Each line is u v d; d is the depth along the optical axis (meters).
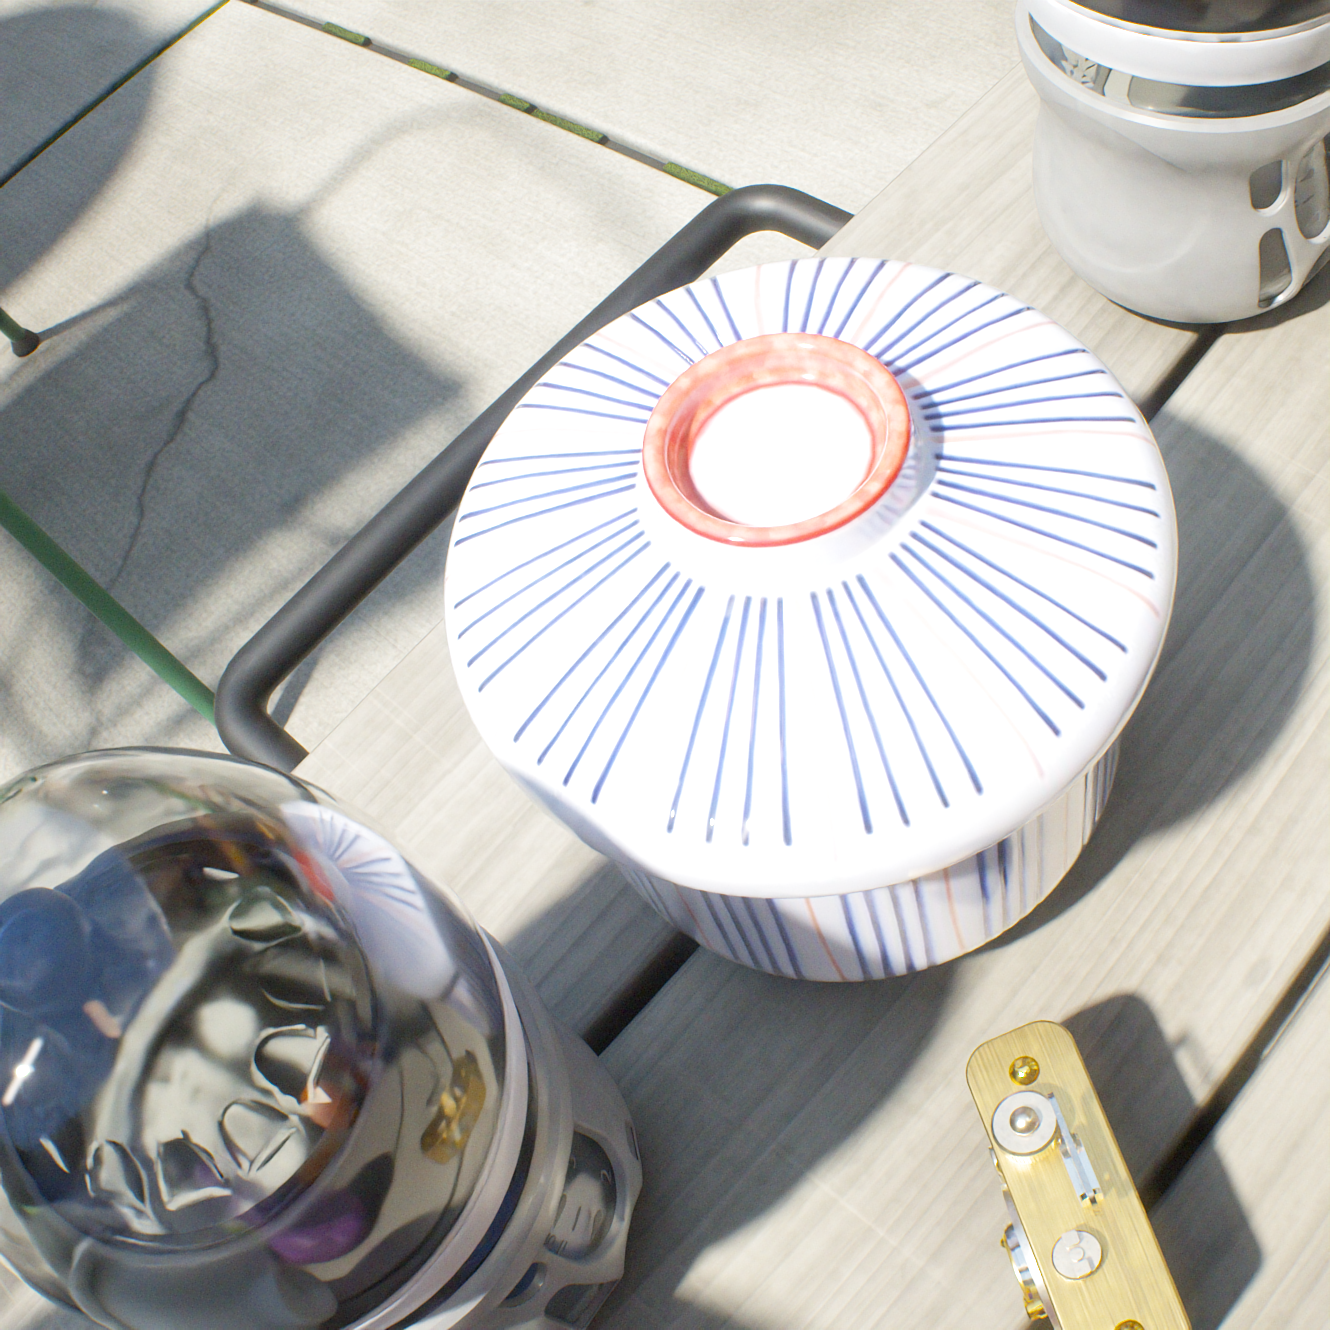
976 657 0.176
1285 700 0.250
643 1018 0.248
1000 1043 0.205
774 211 0.364
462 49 1.356
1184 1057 0.223
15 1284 0.244
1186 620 0.263
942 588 0.180
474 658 0.198
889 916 0.203
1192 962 0.231
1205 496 0.275
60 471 1.178
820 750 0.176
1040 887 0.219
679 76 1.258
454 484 0.341
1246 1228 0.206
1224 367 0.289
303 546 1.071
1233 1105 0.218
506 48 1.340
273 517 1.092
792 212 0.361
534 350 1.119
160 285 1.273
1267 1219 0.206
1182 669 0.258
